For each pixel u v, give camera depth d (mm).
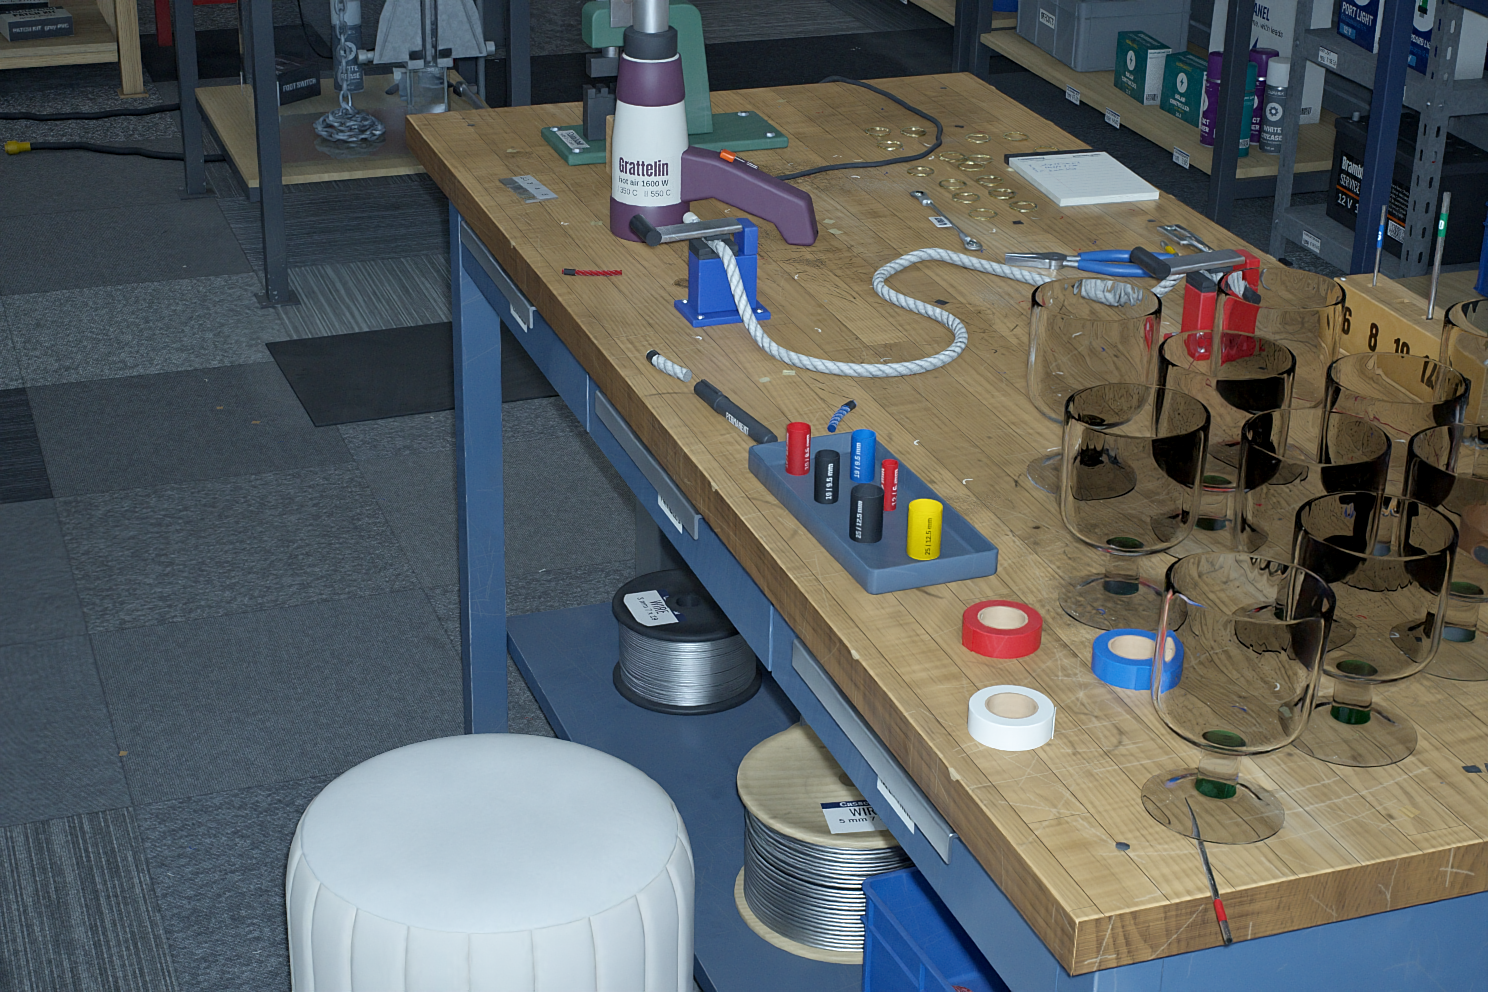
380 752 3372
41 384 4528
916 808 1761
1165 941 1529
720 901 2712
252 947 2957
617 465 2488
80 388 4515
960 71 6424
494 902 2276
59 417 4392
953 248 2621
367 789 2442
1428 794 1639
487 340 3091
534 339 2742
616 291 2480
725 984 2574
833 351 2344
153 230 5322
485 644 3263
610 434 2498
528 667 3186
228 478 4172
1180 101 5605
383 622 3715
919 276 2539
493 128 2987
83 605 3744
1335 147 5131
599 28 2838
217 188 5594
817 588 1894
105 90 6301
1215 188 5271
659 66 2549
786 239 2614
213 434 4338
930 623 1845
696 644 3047
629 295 2470
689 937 2422
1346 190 5108
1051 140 2991
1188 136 5496
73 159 5768
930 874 1827
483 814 2402
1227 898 1532
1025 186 2823
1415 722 1726
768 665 2120
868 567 1878
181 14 5370
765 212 2605
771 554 1948
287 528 4001
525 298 2656
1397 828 1600
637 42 2545
